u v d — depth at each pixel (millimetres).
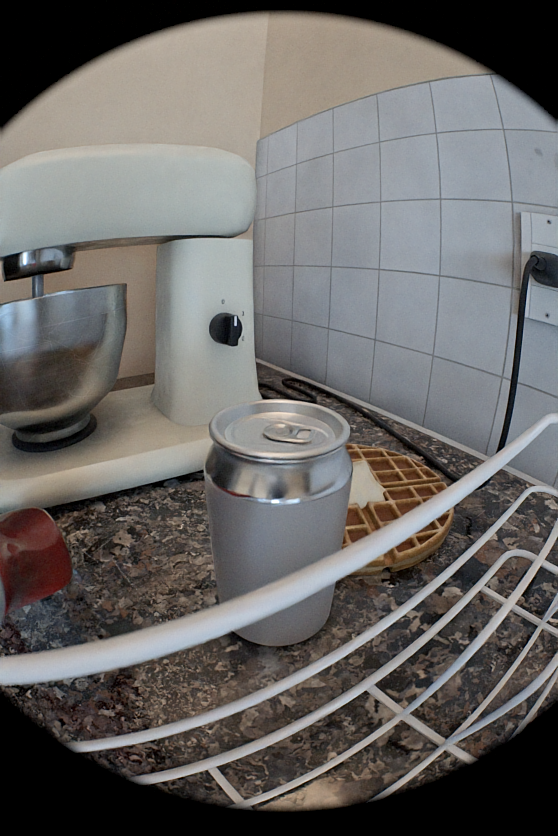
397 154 384
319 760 103
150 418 387
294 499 135
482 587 185
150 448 322
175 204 292
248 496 136
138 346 661
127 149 246
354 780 89
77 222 247
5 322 212
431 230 385
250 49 507
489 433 379
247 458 134
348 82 402
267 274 697
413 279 428
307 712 133
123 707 122
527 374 325
